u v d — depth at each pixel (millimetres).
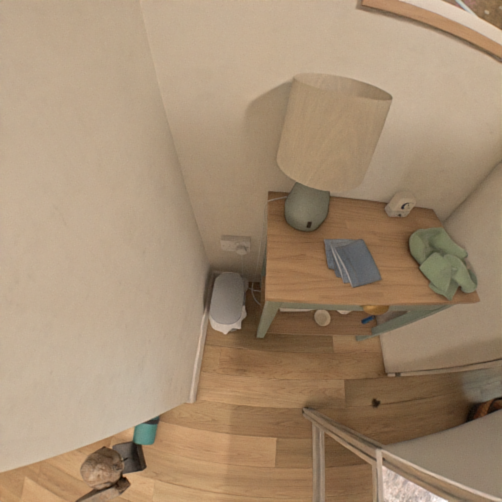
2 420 119
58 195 217
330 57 341
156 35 323
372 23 268
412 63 308
